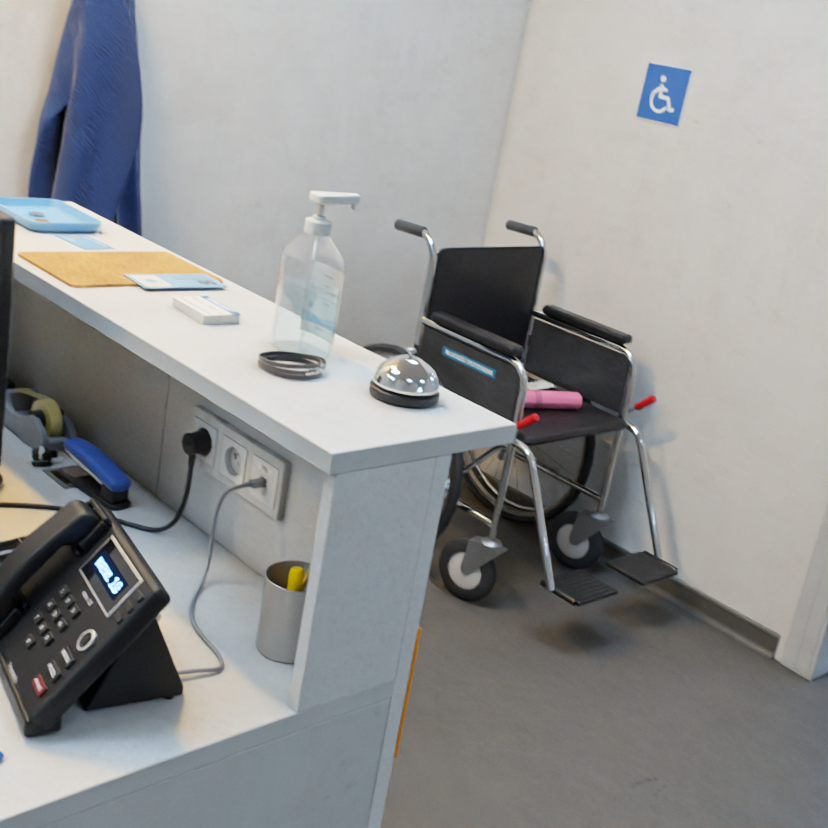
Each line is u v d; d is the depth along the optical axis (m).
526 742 2.659
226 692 1.338
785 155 3.074
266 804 1.342
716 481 3.308
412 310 3.747
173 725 1.267
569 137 3.566
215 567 1.604
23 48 2.662
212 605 1.510
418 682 2.808
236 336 1.547
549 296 3.678
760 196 3.133
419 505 1.341
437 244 3.719
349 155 3.363
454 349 3.182
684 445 3.372
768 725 2.913
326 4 3.142
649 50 3.339
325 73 3.214
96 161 2.720
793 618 3.183
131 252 1.852
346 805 1.443
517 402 3.023
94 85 2.663
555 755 2.633
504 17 3.578
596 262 3.534
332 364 1.504
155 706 1.293
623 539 3.560
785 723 2.936
